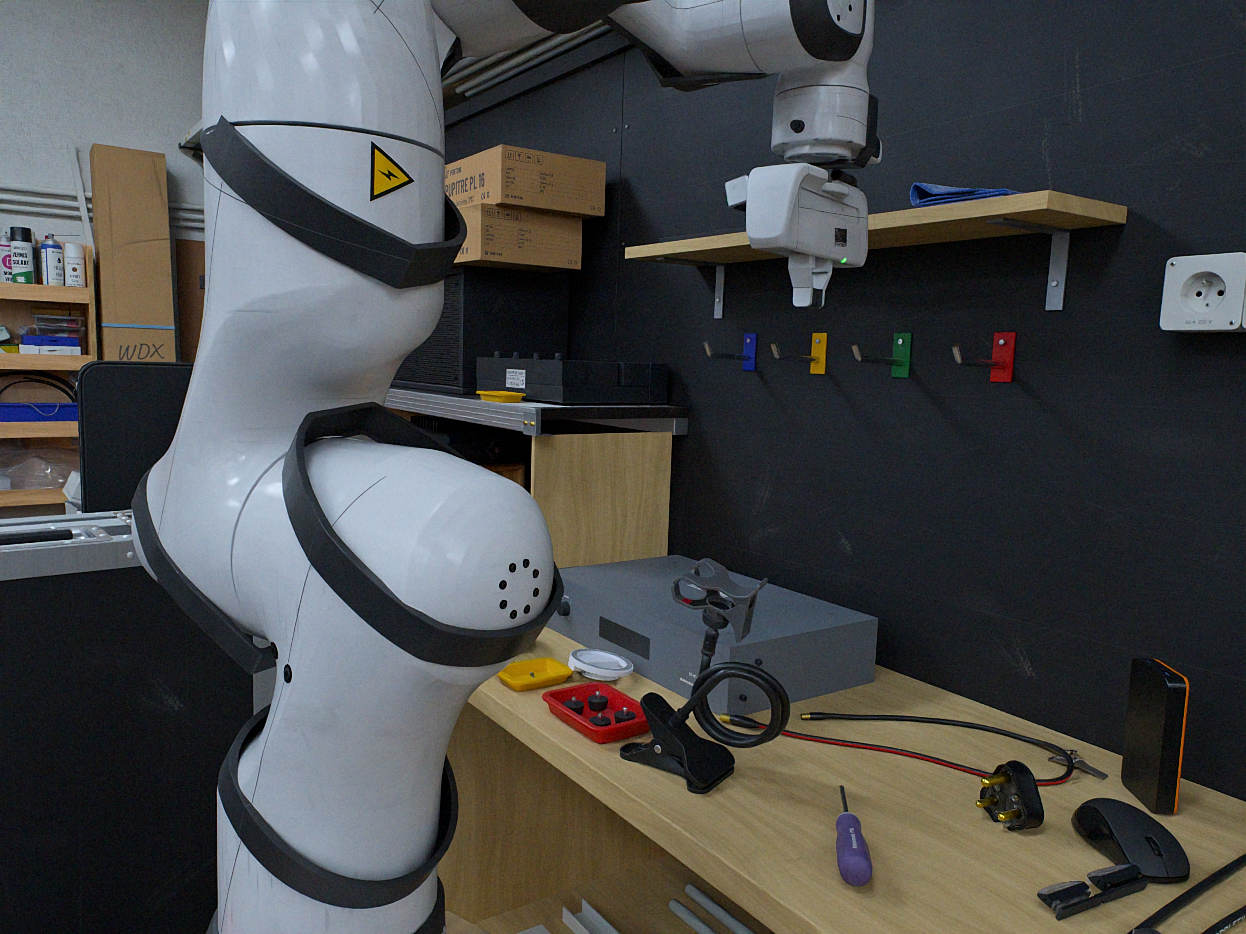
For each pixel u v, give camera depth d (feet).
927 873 2.562
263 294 1.329
